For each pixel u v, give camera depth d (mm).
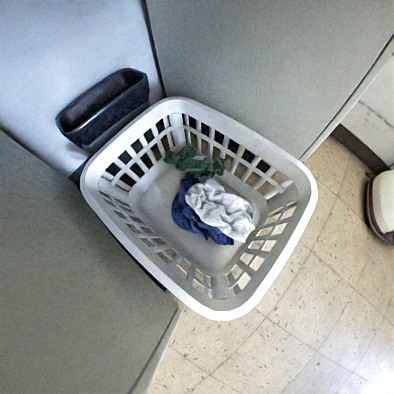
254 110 429
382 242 521
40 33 188
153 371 141
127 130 435
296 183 405
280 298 487
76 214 376
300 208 364
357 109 527
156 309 307
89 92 409
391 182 443
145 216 603
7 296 78
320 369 355
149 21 379
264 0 172
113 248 416
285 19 184
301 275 510
